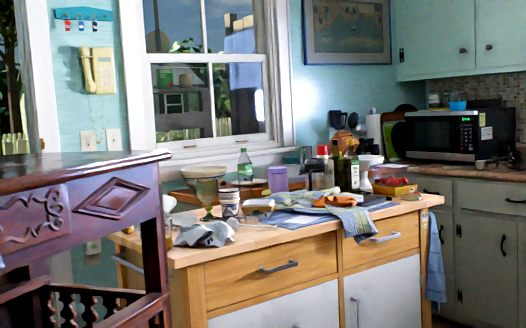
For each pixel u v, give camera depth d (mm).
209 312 1717
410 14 3527
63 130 2432
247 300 1801
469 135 3140
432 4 3387
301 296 1939
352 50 3416
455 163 3320
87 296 1222
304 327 1955
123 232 1953
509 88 3374
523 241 2759
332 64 3316
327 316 2018
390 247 2201
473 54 3200
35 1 2321
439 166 3226
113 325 941
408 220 2257
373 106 3576
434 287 2335
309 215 2094
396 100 3704
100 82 2475
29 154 1207
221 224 1777
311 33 3215
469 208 2988
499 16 3047
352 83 3455
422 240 2311
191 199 2539
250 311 1812
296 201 2259
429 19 3416
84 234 889
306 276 1948
